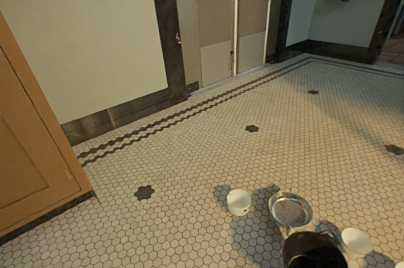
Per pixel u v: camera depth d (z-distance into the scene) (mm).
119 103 1347
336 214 818
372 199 863
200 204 889
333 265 587
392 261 677
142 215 862
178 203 899
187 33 1508
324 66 2128
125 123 1421
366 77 1853
